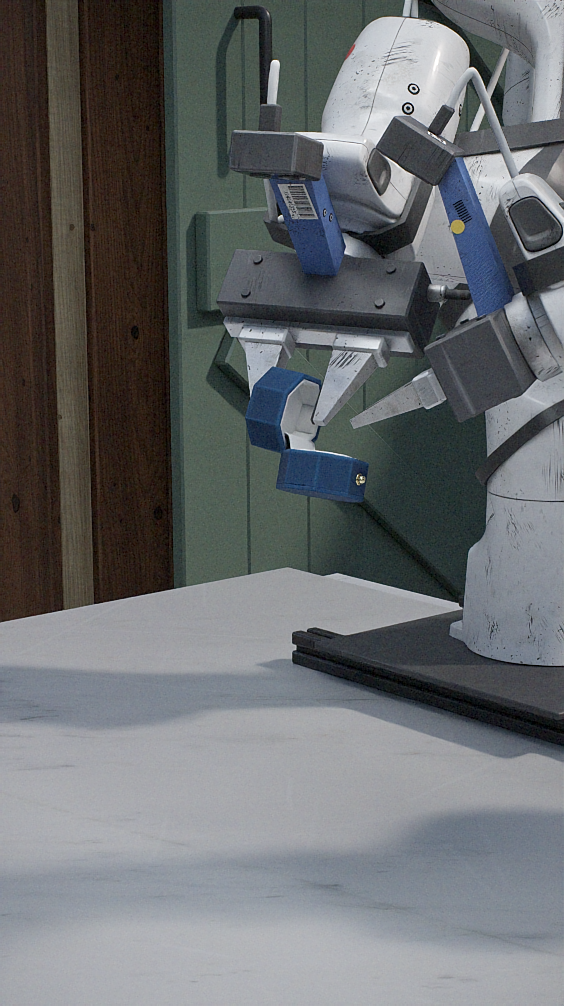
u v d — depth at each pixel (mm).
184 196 2473
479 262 1153
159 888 1309
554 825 1419
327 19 2669
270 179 1188
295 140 1134
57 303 2706
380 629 1827
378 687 1760
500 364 1108
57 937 1231
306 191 1185
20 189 2696
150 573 2877
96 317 2753
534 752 1584
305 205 1195
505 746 1599
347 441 2774
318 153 1164
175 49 2431
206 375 2545
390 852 1370
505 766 1550
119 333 2782
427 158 1140
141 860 1359
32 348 2729
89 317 2757
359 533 2862
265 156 1141
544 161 1331
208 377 2549
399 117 1140
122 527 2833
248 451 2634
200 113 2480
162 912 1269
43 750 1600
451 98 1155
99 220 2734
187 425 2525
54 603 2773
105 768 1554
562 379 1695
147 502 2856
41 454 2741
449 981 1163
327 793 1492
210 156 2505
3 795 1493
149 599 2105
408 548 2952
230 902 1284
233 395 2594
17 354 2754
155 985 1161
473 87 2978
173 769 1550
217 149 2514
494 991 1149
